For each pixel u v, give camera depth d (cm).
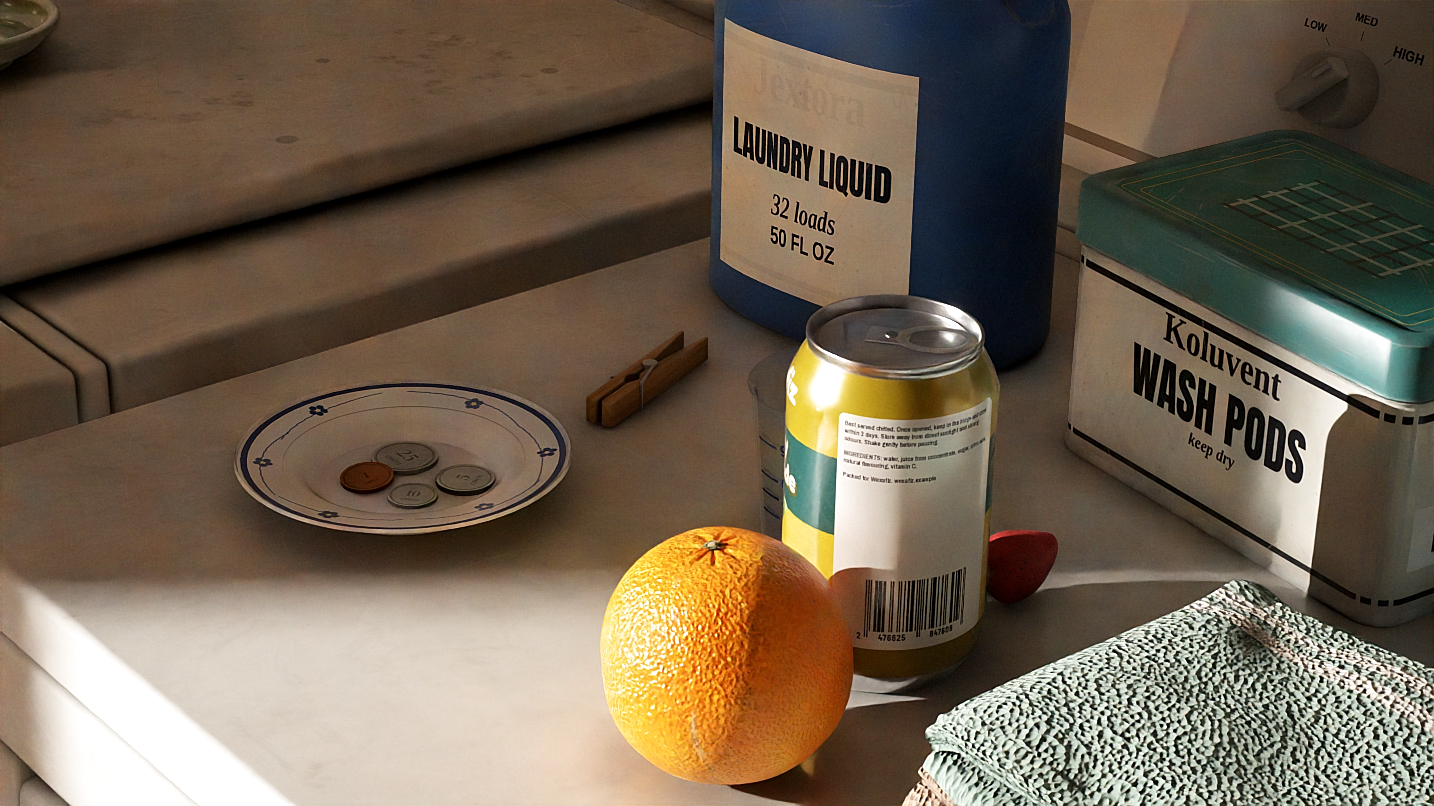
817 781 86.6
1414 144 119.3
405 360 113.1
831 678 83.8
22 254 117.6
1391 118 120.2
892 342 88.1
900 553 88.1
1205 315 98.6
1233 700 80.1
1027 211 110.1
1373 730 79.0
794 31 109.4
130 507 101.7
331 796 85.5
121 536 99.8
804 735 83.9
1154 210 100.3
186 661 92.3
